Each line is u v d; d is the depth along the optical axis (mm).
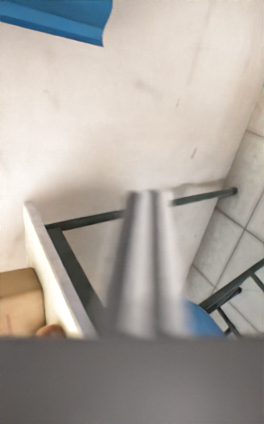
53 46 477
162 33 568
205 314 577
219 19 621
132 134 673
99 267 896
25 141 544
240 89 784
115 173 713
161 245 56
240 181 949
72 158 622
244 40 692
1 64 451
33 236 538
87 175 670
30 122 528
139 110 645
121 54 548
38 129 544
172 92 665
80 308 380
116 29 516
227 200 1011
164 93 655
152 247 55
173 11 554
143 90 620
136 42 550
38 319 543
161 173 805
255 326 979
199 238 1145
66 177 641
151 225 64
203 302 665
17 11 364
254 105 857
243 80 770
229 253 1038
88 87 550
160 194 80
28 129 534
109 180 715
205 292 1184
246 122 883
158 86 635
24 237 672
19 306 506
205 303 662
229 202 1004
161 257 52
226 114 811
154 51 581
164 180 829
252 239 940
